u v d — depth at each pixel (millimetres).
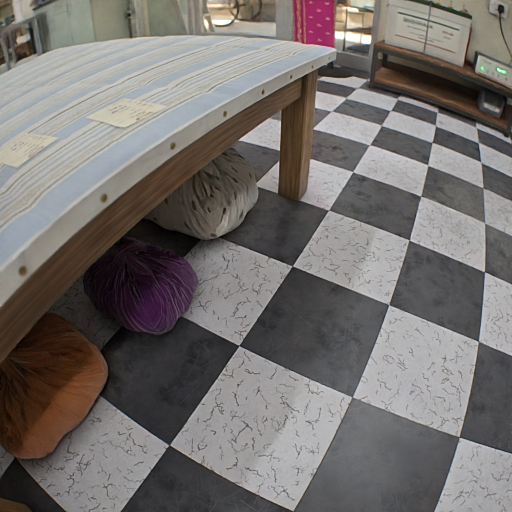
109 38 2548
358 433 563
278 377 647
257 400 615
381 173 1141
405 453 526
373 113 1533
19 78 775
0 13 2904
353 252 876
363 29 2196
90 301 765
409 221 965
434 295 777
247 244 894
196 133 411
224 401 613
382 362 663
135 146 346
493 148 1399
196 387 631
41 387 475
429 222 965
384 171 1151
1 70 3255
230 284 805
